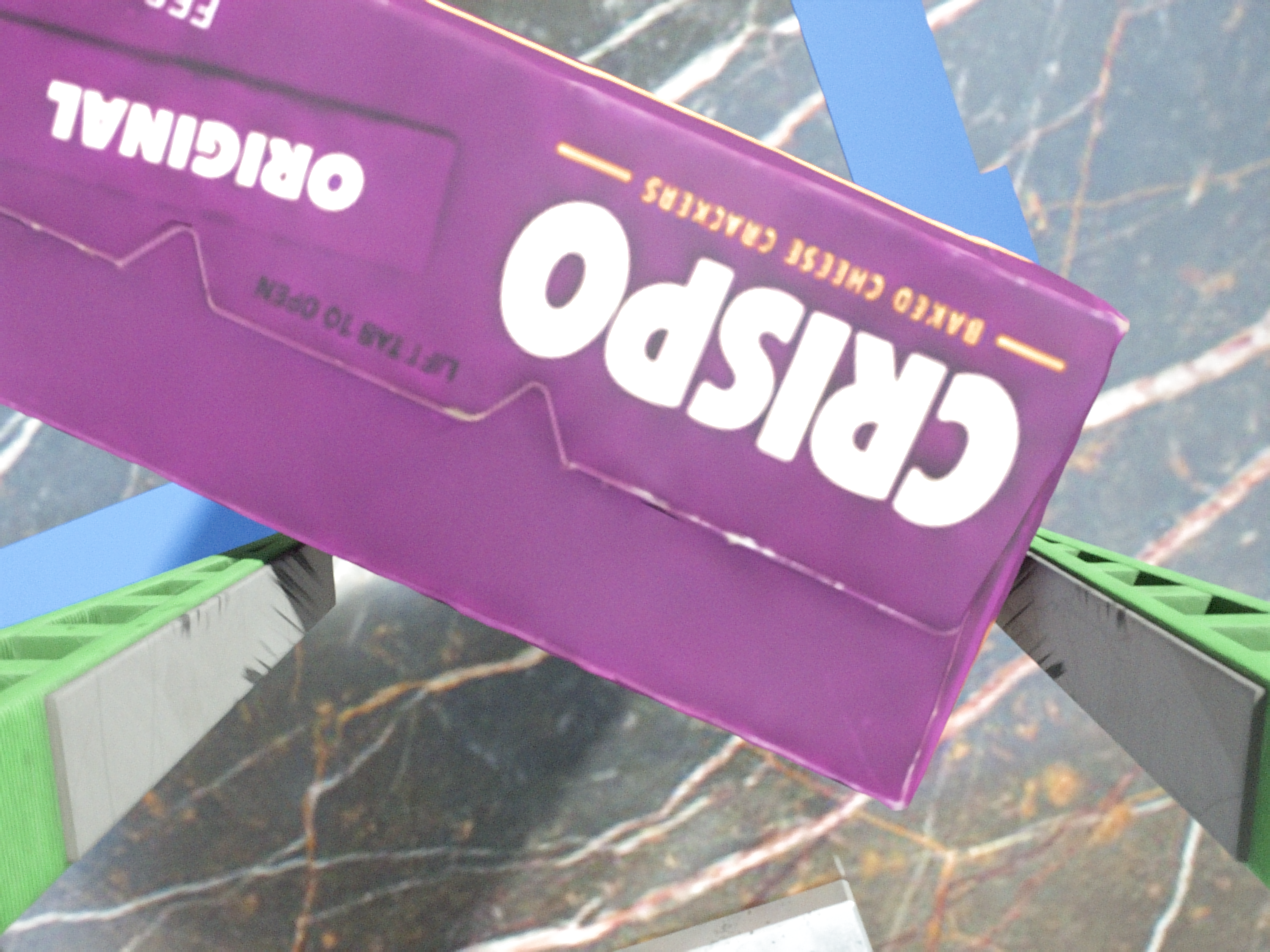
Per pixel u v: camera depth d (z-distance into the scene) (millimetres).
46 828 69
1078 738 313
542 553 101
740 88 302
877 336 97
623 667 101
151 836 334
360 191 99
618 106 98
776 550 99
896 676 100
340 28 98
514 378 99
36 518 327
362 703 326
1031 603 107
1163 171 297
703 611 101
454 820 328
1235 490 304
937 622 99
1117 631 87
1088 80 296
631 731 321
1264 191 295
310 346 100
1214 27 292
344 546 102
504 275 99
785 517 99
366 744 327
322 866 332
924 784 317
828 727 101
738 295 98
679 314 98
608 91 99
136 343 102
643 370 99
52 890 338
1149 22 293
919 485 98
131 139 100
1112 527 307
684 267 98
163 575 102
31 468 325
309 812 330
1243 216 296
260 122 99
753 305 98
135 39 99
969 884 320
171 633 86
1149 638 81
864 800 319
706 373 98
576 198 98
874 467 98
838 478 98
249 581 103
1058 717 313
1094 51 295
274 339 101
